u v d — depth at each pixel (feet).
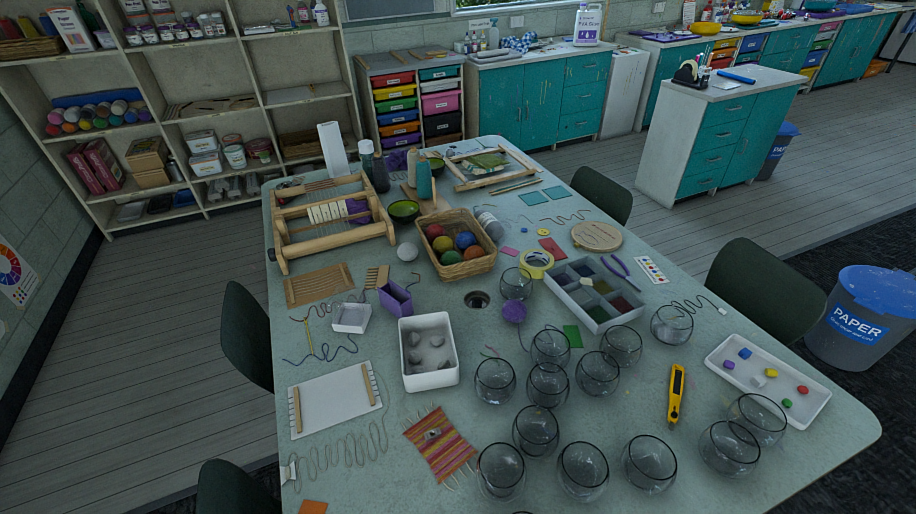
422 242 4.591
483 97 9.696
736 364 3.153
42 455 5.081
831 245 7.764
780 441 2.687
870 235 7.962
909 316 4.772
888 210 8.615
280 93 9.158
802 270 7.241
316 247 4.225
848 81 15.321
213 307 7.056
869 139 11.395
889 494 4.387
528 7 10.617
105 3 6.925
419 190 5.089
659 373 3.130
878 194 9.125
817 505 4.330
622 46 11.556
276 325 3.673
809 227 8.244
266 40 8.815
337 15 8.050
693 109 7.756
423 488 2.540
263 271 7.784
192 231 8.978
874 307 4.902
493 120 10.159
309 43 9.163
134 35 7.182
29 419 5.482
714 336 3.391
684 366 3.171
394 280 4.097
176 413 5.471
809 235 8.035
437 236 4.408
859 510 4.279
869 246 7.698
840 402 2.887
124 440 5.196
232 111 8.314
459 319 3.648
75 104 7.870
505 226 4.780
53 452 5.106
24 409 5.606
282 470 2.641
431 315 3.418
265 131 9.845
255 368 3.532
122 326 6.779
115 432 5.287
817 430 2.735
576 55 9.962
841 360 5.543
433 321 3.468
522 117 10.444
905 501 4.329
